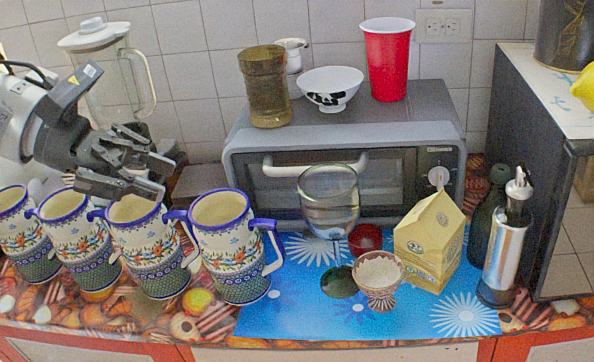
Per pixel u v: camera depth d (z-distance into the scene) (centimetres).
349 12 83.1
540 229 57.5
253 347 58.8
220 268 57.5
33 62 81.8
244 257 58.3
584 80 50.8
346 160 67.7
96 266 60.6
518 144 66.9
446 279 65.7
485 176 91.7
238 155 65.5
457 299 64.0
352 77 76.4
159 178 76.3
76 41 59.9
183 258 64.1
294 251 73.0
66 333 57.2
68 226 55.6
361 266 62.1
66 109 39.5
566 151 48.5
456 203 72.8
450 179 70.3
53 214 59.4
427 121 70.5
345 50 87.1
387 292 57.9
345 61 88.4
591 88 50.0
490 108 84.1
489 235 58.4
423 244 60.8
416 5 83.1
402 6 83.1
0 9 74.3
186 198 71.3
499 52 75.7
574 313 60.6
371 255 62.8
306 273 68.7
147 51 83.7
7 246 56.9
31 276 61.0
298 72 75.8
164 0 78.5
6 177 65.8
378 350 61.3
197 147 96.7
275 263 61.9
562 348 68.1
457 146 67.1
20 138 39.6
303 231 73.7
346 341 58.7
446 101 77.1
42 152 41.9
